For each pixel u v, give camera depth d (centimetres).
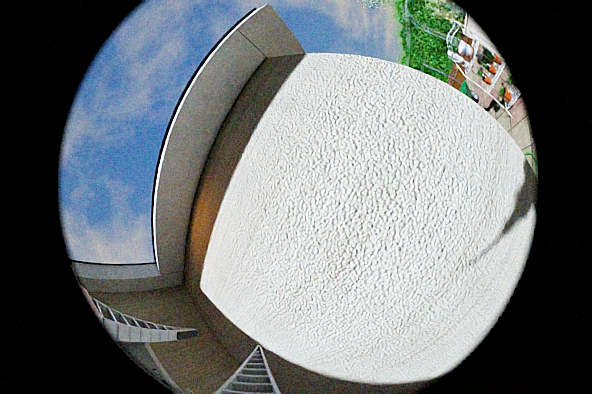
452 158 18.8
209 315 62.6
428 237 20.4
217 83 49.1
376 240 26.5
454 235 16.7
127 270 39.6
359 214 29.2
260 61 56.4
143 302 39.6
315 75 39.7
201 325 63.6
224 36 40.9
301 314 31.8
